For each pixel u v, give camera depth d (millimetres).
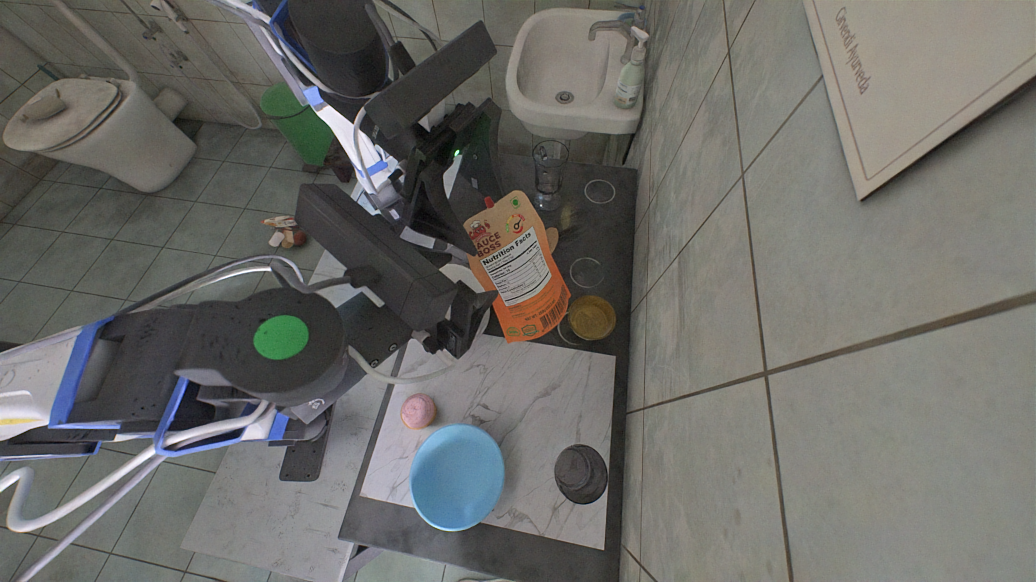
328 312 187
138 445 1377
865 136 194
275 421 509
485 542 551
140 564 1215
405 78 233
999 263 135
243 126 2127
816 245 229
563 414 626
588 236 784
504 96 1623
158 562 1215
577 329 693
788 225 260
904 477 156
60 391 203
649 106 842
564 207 820
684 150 528
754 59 353
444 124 296
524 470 591
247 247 1755
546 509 566
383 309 262
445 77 255
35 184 1969
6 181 1868
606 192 836
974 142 149
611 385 645
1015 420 124
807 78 265
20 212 1891
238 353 165
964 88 149
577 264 755
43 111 1490
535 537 552
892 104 181
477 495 566
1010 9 138
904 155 170
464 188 854
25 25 1754
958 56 153
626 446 597
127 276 1704
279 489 625
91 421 189
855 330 191
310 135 1767
